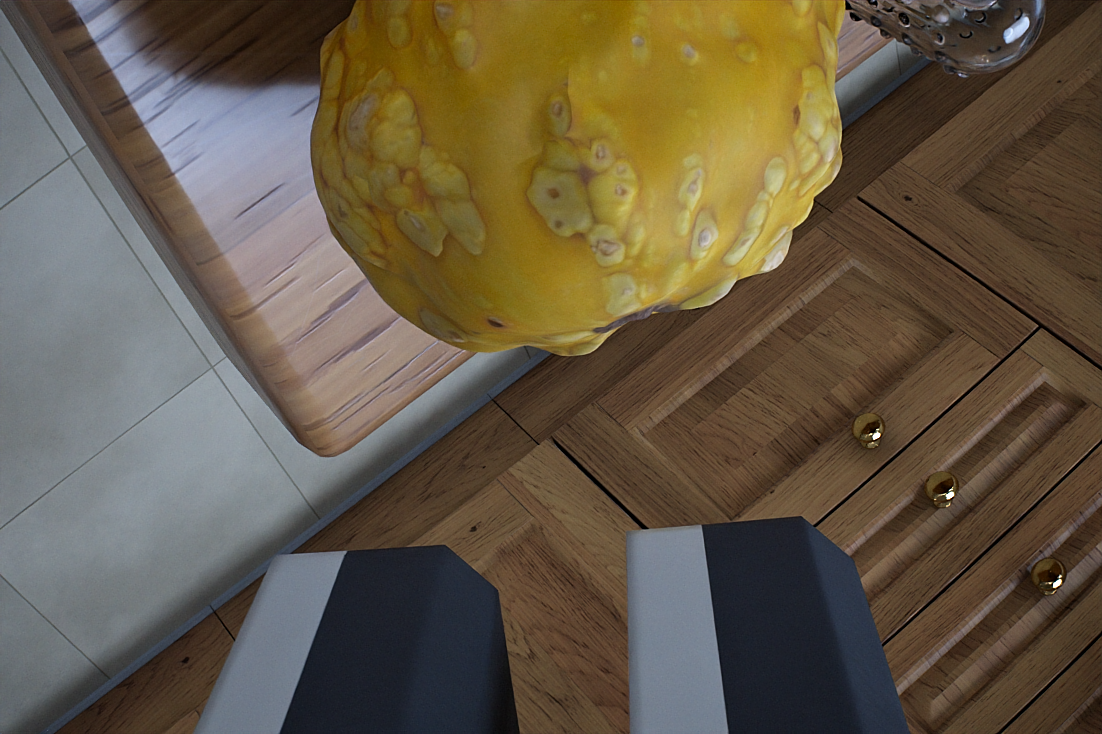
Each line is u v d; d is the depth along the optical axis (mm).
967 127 1742
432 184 155
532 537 1558
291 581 59
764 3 160
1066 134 1697
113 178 223
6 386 1350
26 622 1521
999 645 1340
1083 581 1360
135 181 201
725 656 50
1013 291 1579
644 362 1651
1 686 1547
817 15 165
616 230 152
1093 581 1354
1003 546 1399
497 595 61
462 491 1688
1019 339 1540
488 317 163
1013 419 1490
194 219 208
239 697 50
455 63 154
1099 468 1421
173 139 198
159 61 190
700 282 165
